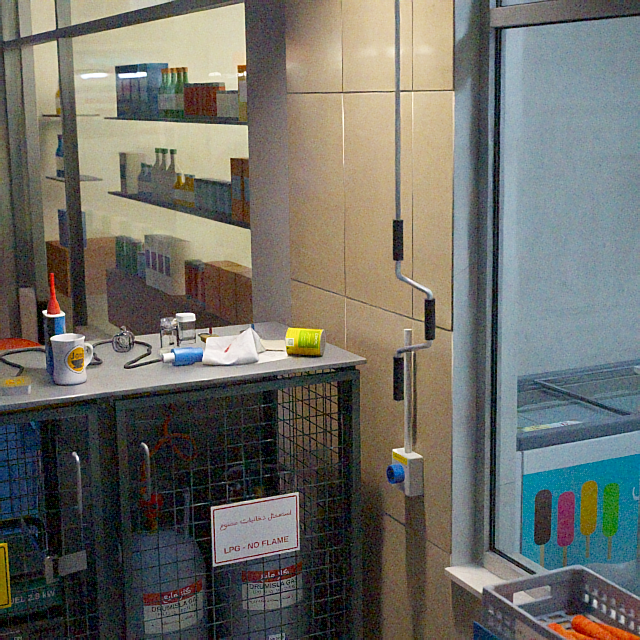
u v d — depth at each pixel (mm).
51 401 2906
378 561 3484
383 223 3252
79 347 3033
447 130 2908
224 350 3349
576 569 2503
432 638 3227
